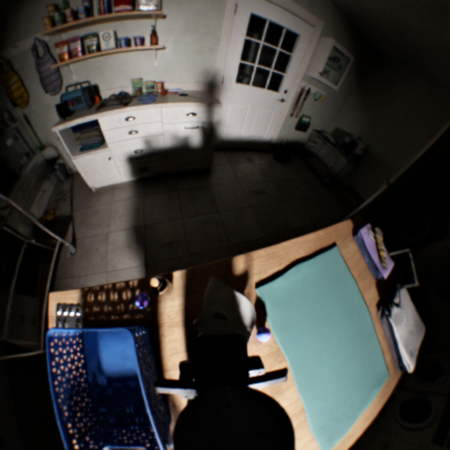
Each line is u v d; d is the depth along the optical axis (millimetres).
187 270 362
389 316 317
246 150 2356
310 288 388
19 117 553
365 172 1917
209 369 87
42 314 520
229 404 51
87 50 512
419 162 783
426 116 739
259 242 1479
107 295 283
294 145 2557
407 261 962
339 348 296
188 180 1745
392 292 395
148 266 1153
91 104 799
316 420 177
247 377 85
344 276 429
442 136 448
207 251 1333
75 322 223
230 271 382
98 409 128
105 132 948
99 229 1206
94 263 1037
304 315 343
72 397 100
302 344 300
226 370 88
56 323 198
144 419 148
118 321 260
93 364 185
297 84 1469
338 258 463
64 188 1335
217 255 1329
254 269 397
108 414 130
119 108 842
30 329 431
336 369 261
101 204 1348
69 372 128
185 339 276
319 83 1475
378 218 2313
